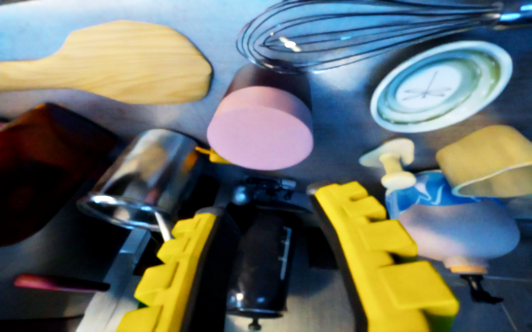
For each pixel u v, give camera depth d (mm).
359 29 159
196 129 275
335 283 504
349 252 56
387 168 262
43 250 256
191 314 54
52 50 199
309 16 156
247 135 157
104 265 340
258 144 165
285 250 401
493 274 465
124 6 163
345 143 273
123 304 526
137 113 260
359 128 249
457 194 245
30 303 240
